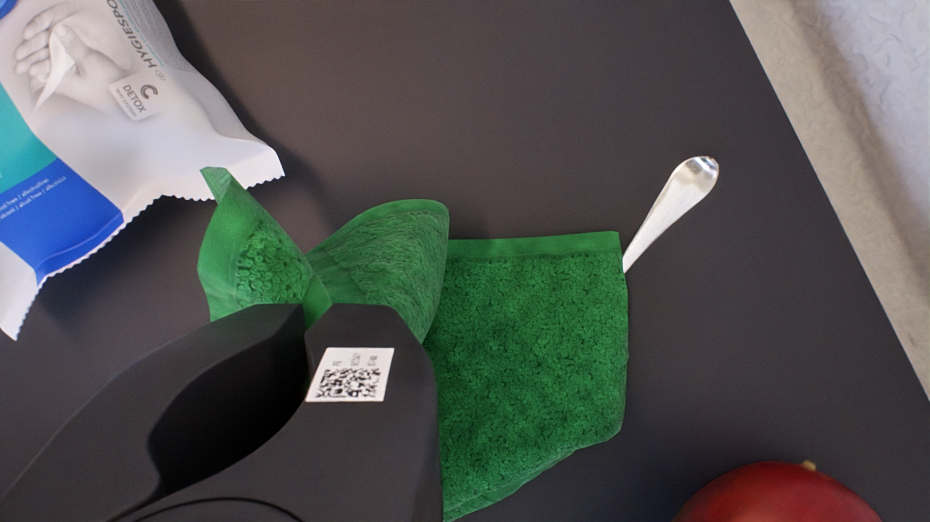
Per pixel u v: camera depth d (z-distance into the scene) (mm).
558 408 358
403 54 372
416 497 111
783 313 390
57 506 108
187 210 373
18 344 375
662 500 395
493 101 375
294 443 120
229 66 369
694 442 394
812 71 450
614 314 365
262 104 371
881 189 444
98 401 131
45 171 303
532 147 378
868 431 397
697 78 379
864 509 327
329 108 372
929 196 405
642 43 376
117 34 300
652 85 378
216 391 147
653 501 395
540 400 360
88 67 294
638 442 392
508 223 380
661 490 395
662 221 381
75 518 106
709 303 388
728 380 392
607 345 363
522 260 373
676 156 381
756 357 391
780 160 384
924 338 483
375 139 374
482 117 376
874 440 398
